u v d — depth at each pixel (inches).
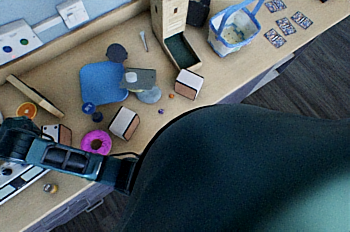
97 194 46.16
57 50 33.41
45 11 28.13
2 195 26.52
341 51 79.58
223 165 3.26
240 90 45.08
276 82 74.48
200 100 32.87
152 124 31.39
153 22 33.58
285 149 3.11
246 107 4.63
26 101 31.79
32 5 26.64
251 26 33.83
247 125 3.90
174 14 29.48
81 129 30.78
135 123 29.63
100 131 29.48
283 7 39.08
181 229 2.65
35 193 27.88
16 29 26.44
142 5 36.26
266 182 2.71
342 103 72.91
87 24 33.16
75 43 34.43
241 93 49.65
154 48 35.48
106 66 33.96
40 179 28.45
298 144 3.14
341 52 79.44
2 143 16.39
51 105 27.64
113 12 34.05
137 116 28.89
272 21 38.15
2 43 26.85
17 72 32.23
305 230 2.40
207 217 2.62
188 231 2.57
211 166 3.36
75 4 28.41
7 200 27.53
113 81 33.23
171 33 32.90
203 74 34.30
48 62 33.95
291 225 2.42
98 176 19.75
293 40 37.03
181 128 4.50
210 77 34.18
